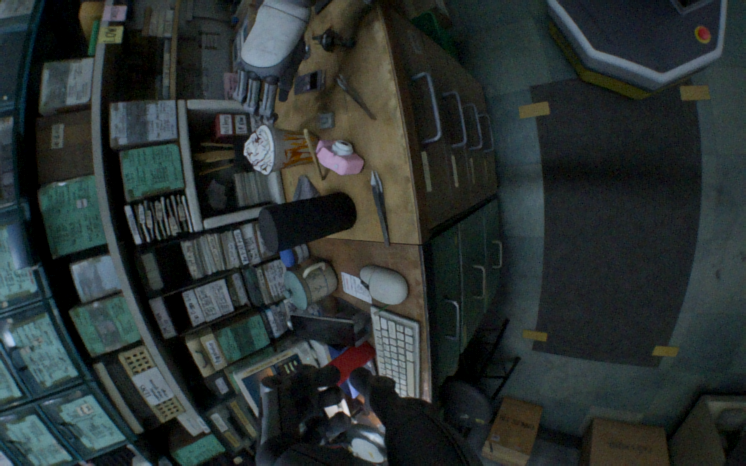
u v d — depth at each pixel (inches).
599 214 24.40
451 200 18.34
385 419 3.53
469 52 31.56
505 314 38.22
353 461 1.99
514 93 29.06
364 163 14.96
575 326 28.78
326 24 14.07
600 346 25.54
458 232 20.44
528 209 32.26
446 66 19.14
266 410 3.16
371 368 19.79
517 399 38.01
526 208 32.46
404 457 2.06
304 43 9.29
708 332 11.47
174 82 15.51
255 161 14.30
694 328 13.50
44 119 7.13
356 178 15.79
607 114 20.45
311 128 18.02
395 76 11.73
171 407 13.46
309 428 4.43
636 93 15.01
